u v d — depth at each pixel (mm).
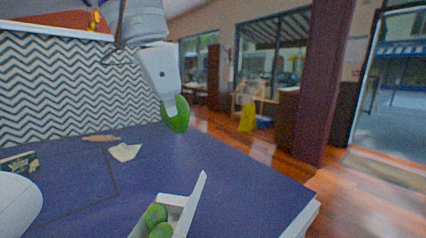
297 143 2360
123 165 837
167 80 241
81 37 1050
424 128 4164
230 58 4247
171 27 7355
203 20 5521
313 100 2115
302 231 556
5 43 902
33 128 1044
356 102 2689
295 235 512
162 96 246
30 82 993
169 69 241
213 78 4799
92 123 1228
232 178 766
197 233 504
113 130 1288
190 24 6153
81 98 1150
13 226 300
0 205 294
